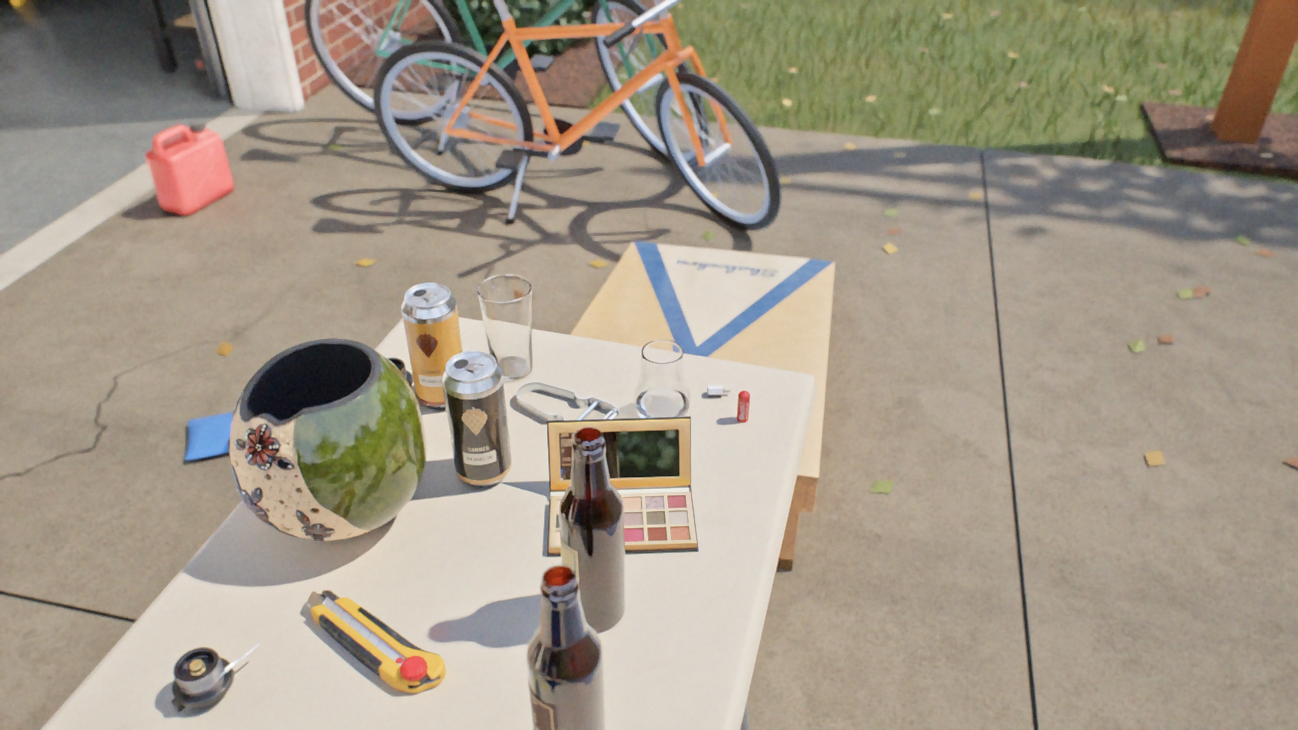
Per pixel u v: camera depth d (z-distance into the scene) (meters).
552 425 1.096
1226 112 3.833
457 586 1.011
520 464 1.164
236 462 0.979
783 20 4.936
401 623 0.972
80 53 4.572
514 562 1.038
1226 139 3.869
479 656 0.940
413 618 0.977
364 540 1.062
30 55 4.544
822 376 2.183
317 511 0.969
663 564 1.037
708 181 3.169
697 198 3.303
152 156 3.149
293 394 1.092
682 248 2.933
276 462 0.941
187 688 0.872
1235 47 4.856
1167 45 4.892
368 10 4.481
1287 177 3.679
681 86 2.939
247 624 0.969
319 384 1.102
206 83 4.264
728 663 0.936
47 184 3.443
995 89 4.319
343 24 4.290
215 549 1.050
